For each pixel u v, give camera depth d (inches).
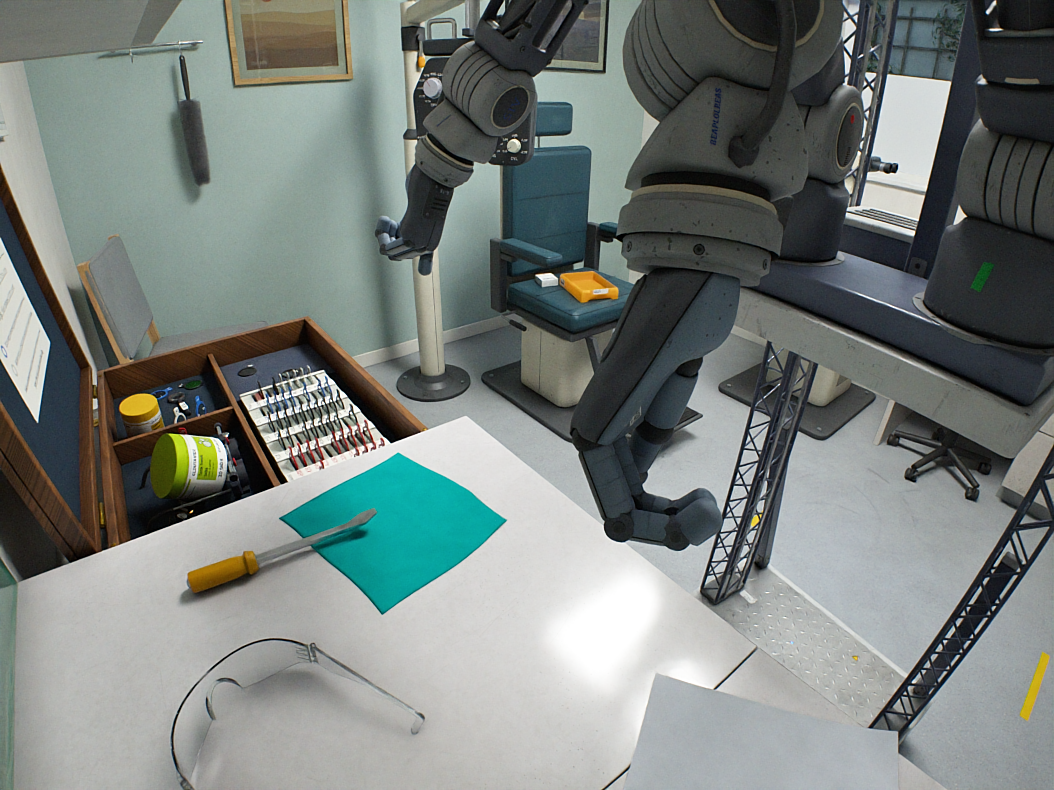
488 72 19.05
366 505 25.18
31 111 60.21
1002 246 17.15
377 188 100.51
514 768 15.09
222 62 75.91
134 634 18.31
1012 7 12.47
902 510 76.17
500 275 91.62
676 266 7.73
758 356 121.44
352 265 103.90
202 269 87.21
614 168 134.78
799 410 44.67
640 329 8.09
